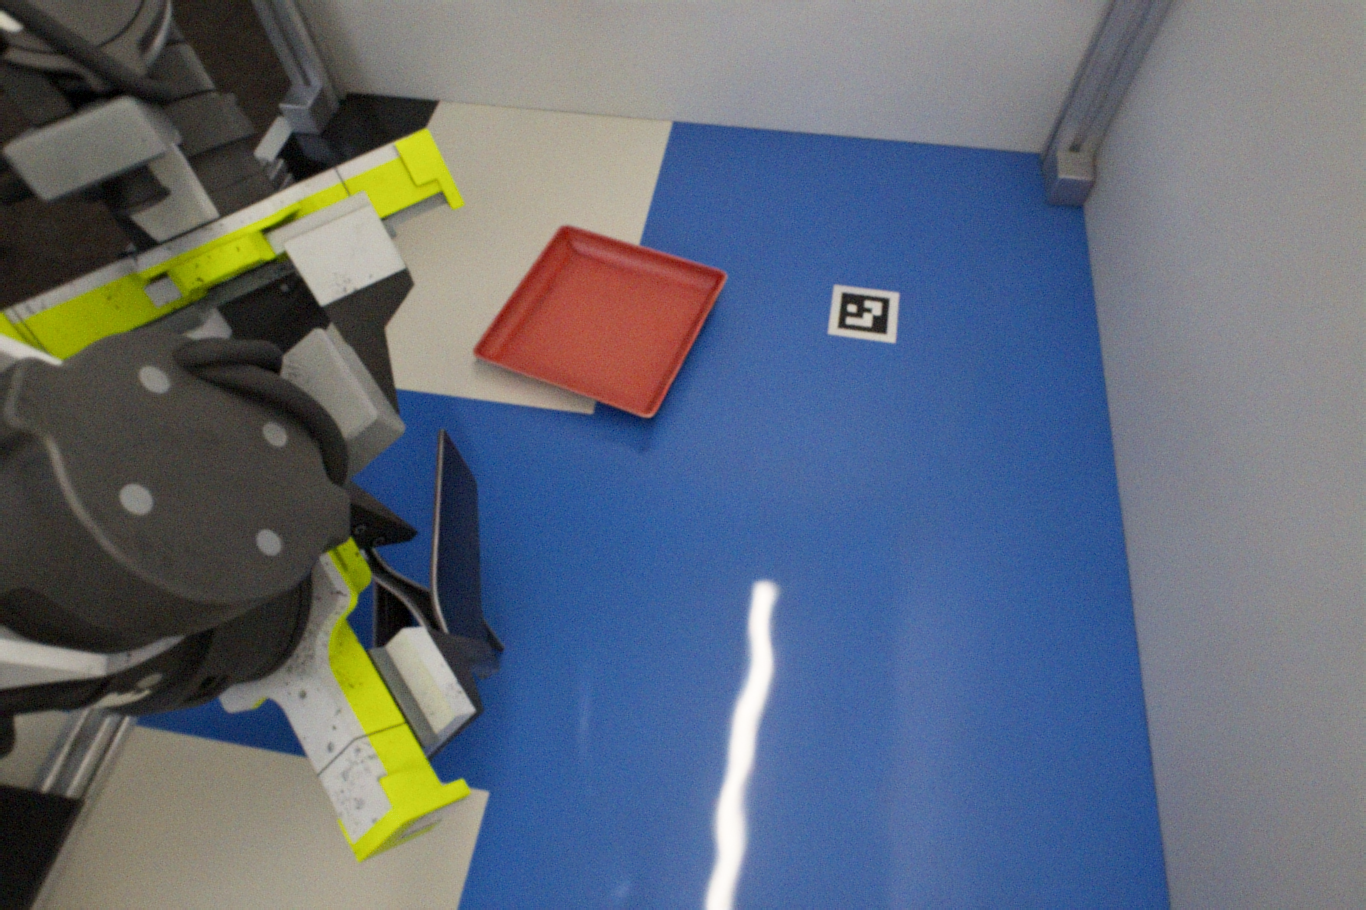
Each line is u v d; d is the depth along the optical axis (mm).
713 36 806
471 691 285
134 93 219
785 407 696
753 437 681
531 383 717
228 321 697
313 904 509
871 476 659
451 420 699
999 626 591
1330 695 386
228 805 541
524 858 520
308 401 186
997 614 595
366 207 311
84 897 515
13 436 133
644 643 591
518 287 736
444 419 699
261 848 527
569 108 910
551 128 900
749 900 504
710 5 779
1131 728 551
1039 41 755
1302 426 433
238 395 177
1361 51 427
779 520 640
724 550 628
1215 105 574
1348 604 383
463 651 307
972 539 627
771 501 649
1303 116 469
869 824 524
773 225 812
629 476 665
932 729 554
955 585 608
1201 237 568
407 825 234
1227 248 532
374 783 233
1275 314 470
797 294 763
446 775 547
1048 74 781
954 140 860
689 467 668
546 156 876
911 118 847
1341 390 407
